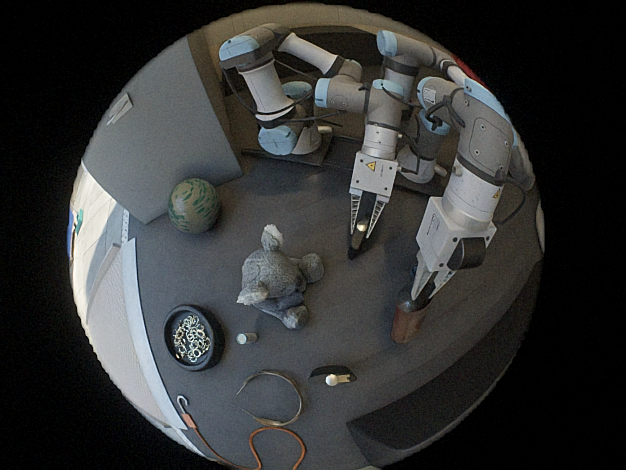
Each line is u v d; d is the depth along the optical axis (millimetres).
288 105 409
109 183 408
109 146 315
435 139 436
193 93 352
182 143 459
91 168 309
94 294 750
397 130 346
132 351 480
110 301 603
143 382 438
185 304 486
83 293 1165
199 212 492
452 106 146
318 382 366
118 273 590
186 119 404
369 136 361
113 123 266
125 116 284
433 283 301
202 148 505
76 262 1315
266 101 381
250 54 258
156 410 399
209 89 437
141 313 517
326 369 412
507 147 105
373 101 319
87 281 1210
